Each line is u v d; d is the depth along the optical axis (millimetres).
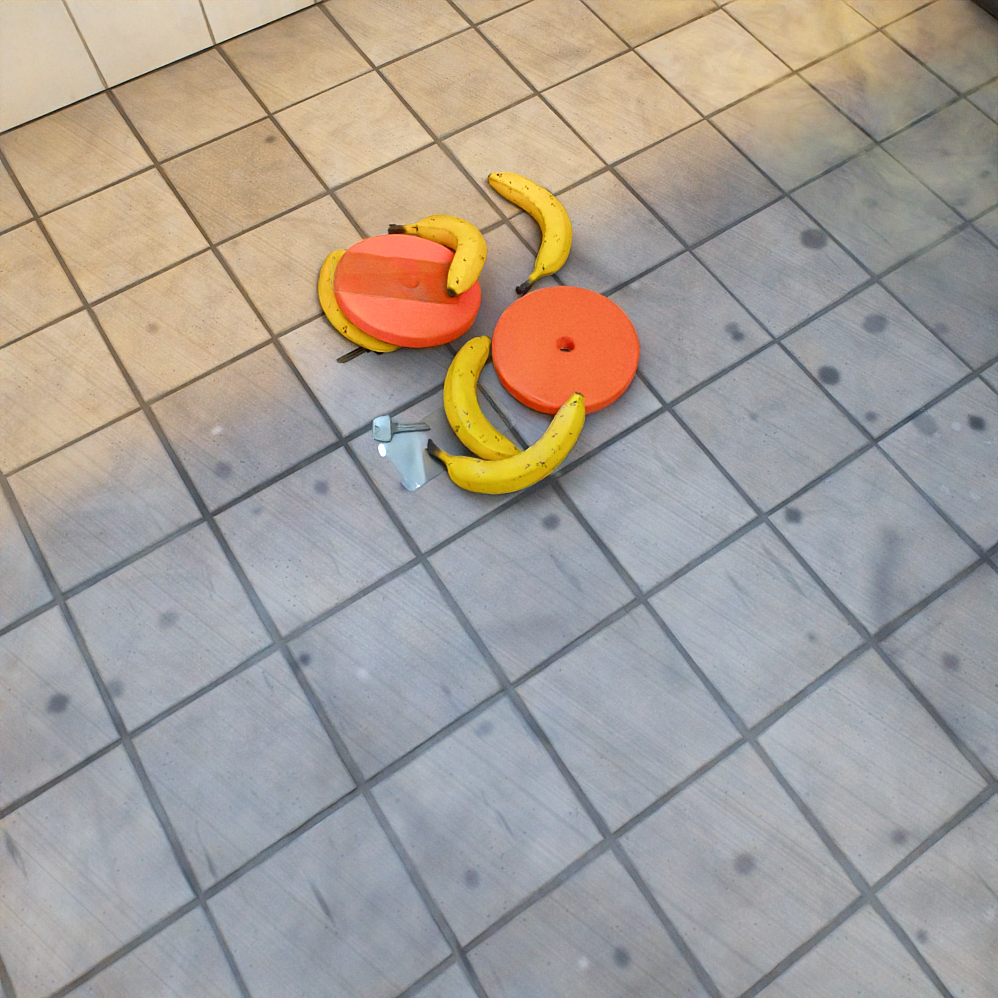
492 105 1099
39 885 710
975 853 730
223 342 939
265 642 799
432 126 1082
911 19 1180
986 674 795
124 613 809
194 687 780
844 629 812
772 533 853
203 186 1035
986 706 782
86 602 813
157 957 689
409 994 683
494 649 799
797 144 1077
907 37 1164
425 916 704
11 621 805
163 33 1084
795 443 896
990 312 971
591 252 999
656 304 969
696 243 1011
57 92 1065
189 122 1080
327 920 702
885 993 686
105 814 734
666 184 1045
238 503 860
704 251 1002
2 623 804
